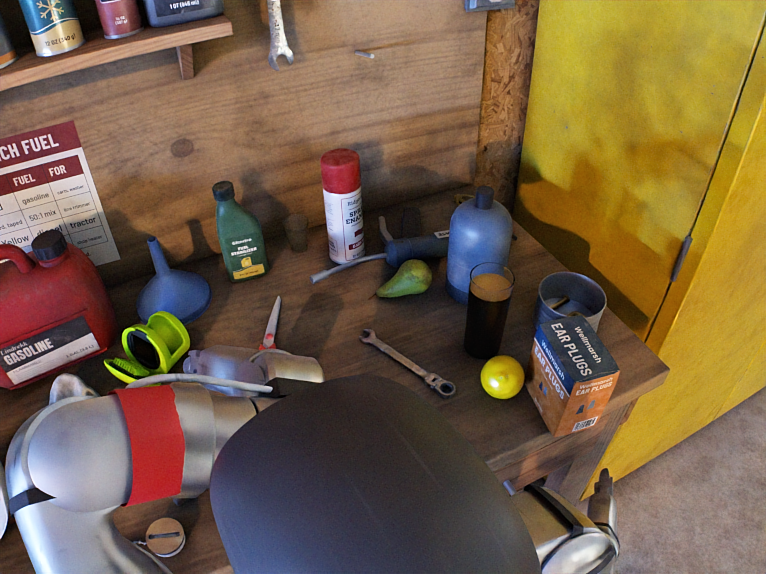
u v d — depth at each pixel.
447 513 0.168
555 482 0.954
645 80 0.795
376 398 0.213
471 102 1.028
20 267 0.717
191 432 0.290
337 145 0.970
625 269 0.978
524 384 0.755
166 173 0.867
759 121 0.639
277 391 0.350
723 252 0.820
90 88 0.732
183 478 0.285
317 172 0.988
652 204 0.867
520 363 0.785
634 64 0.804
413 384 0.765
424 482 0.174
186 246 0.967
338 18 0.824
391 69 0.918
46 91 0.706
